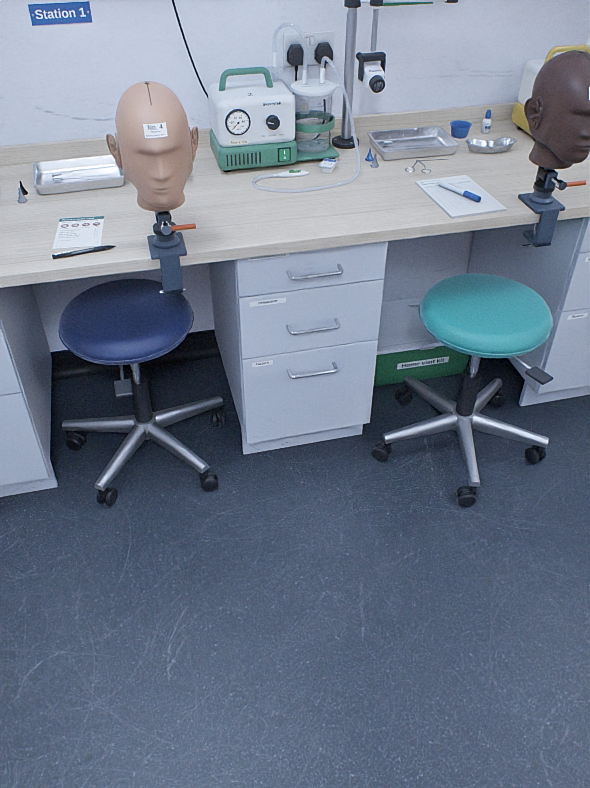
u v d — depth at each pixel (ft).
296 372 6.307
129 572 6.005
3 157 6.315
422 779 4.750
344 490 6.721
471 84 7.067
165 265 5.117
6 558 6.111
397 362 7.716
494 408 7.626
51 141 6.377
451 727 5.016
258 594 5.844
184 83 6.398
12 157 6.333
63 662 5.382
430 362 7.829
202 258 5.214
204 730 4.994
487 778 4.756
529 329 5.814
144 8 5.944
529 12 6.755
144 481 6.801
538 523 6.424
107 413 7.545
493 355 5.775
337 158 6.517
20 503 6.585
